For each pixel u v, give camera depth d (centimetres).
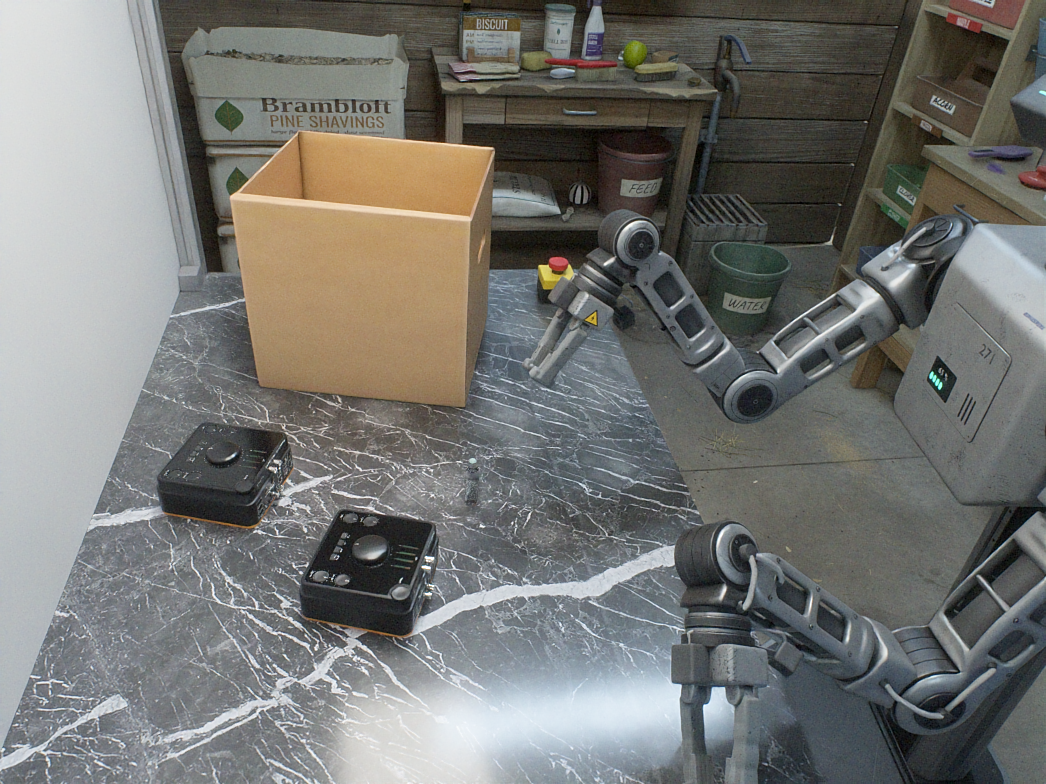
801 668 160.3
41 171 96.1
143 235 135.9
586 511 115.7
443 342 125.9
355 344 127.4
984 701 127.0
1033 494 91.0
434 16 307.4
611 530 112.9
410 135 332.5
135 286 130.5
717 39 330.3
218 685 89.0
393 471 119.8
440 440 126.5
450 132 286.6
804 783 84.5
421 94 323.7
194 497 106.6
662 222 329.8
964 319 97.8
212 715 86.0
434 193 143.6
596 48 310.5
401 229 115.6
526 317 159.7
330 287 121.7
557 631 98.1
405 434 127.1
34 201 93.8
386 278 120.2
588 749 85.9
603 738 87.0
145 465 117.0
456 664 93.3
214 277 164.1
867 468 255.8
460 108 282.2
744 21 327.9
